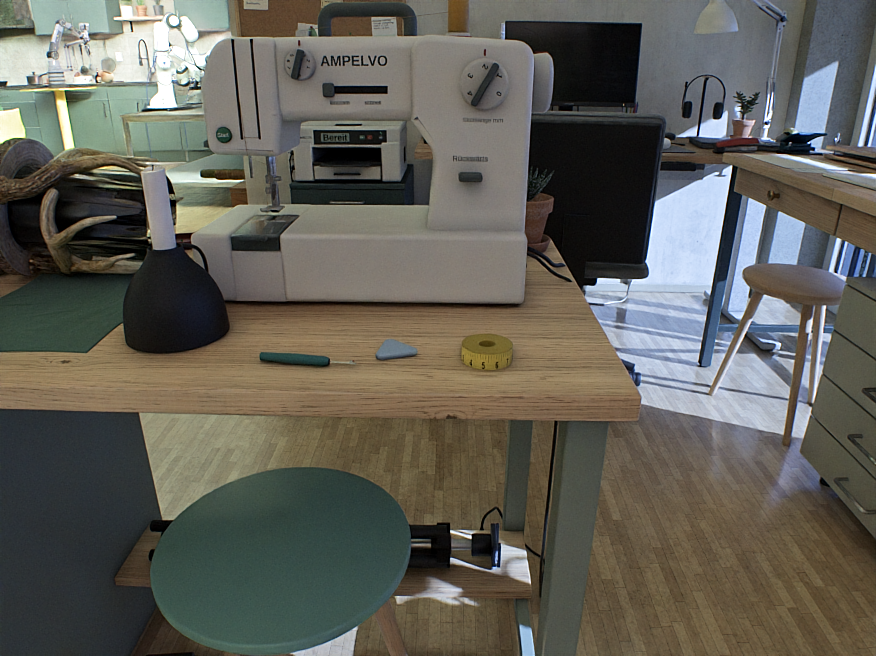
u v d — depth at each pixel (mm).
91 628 989
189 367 572
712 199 2845
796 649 1130
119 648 1076
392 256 695
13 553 804
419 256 694
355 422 1892
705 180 2812
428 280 705
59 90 6475
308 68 644
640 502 1542
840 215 1424
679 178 2614
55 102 6884
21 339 627
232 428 1854
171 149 7071
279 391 532
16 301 732
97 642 1005
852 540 1401
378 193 2316
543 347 617
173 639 1153
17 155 759
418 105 658
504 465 1690
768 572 1315
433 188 693
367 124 2330
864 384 1363
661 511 1509
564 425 590
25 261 800
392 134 2259
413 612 1224
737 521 1471
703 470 1665
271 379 551
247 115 667
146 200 584
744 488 1590
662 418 1918
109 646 1043
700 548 1388
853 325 1406
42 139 7048
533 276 828
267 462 1695
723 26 2240
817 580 1290
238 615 663
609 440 1804
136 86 6806
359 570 728
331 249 693
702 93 2545
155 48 4724
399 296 713
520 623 1006
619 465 1689
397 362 584
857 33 2469
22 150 769
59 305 720
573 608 668
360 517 816
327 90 653
